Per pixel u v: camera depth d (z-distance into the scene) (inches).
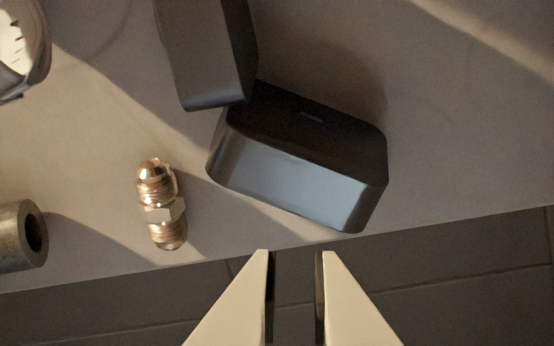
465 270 56.45
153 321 59.58
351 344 8.38
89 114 15.34
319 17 14.37
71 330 60.35
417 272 56.72
